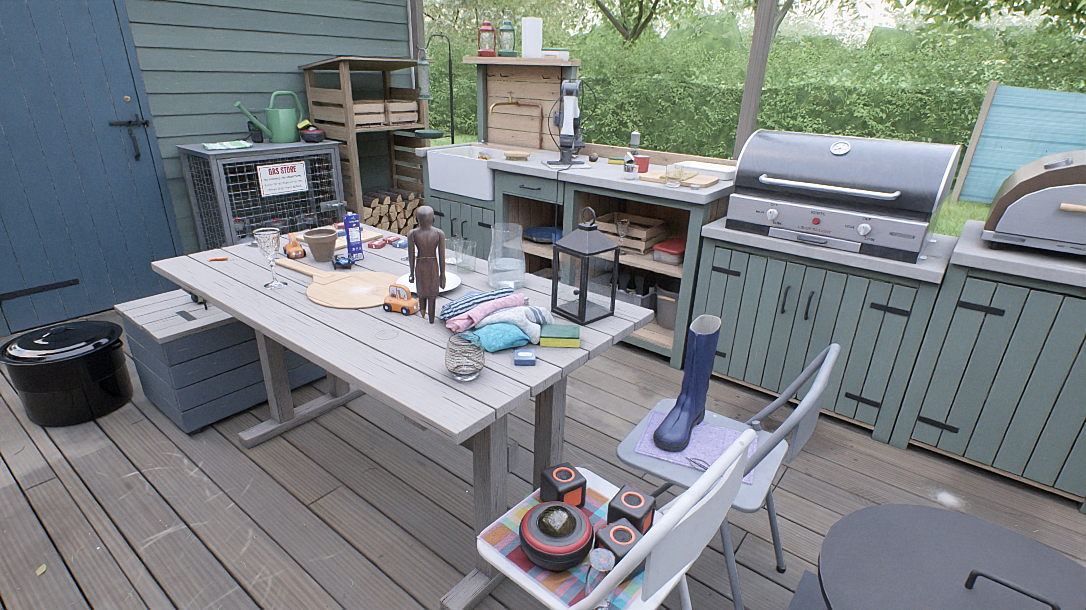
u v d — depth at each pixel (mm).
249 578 1642
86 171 3068
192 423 2220
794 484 2079
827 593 1126
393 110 3952
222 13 3372
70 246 3101
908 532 1240
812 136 2331
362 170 4391
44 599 1566
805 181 2241
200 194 3536
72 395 2245
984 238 1962
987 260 1902
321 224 4079
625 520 1157
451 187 3475
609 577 898
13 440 2199
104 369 2309
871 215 2112
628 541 1108
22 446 2167
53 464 2077
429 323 1533
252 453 2160
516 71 3604
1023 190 1862
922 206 2023
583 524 1151
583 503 1292
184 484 1995
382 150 4485
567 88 2951
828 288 2276
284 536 1789
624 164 2699
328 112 3767
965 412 2105
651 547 834
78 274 3162
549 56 3279
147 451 2156
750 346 2570
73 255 3122
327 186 4039
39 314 3076
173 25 3203
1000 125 7822
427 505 1929
